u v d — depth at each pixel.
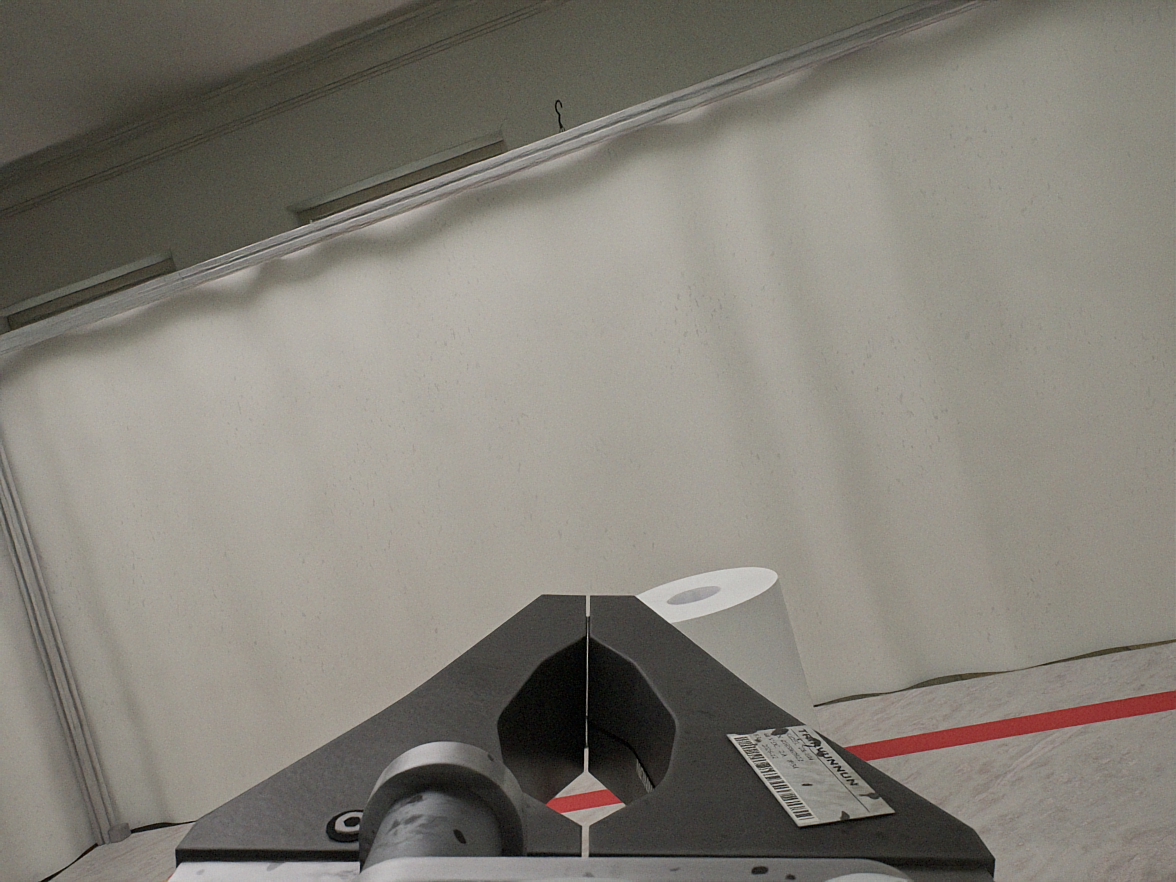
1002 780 0.703
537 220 0.978
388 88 4.162
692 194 0.938
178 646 1.129
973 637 0.918
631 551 0.991
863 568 0.930
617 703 0.138
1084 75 0.843
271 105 4.246
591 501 0.993
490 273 0.992
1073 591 0.894
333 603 1.085
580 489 0.995
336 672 1.088
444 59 4.097
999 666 0.909
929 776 0.740
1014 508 0.894
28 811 1.089
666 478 0.980
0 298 4.680
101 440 1.124
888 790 0.099
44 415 1.140
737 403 0.944
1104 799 0.641
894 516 0.931
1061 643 0.897
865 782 0.100
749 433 0.945
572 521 1.000
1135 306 0.849
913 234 0.889
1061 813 0.639
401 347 1.027
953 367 0.892
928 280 0.890
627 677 0.135
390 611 1.062
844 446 0.928
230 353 1.077
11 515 1.134
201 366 1.082
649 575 0.991
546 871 0.067
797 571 0.950
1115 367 0.861
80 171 4.470
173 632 1.129
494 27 4.025
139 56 3.693
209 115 4.291
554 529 1.005
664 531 0.987
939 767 0.750
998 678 0.894
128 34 3.513
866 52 0.885
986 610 0.905
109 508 1.128
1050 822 0.631
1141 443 0.861
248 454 1.081
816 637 0.952
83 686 1.175
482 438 1.021
